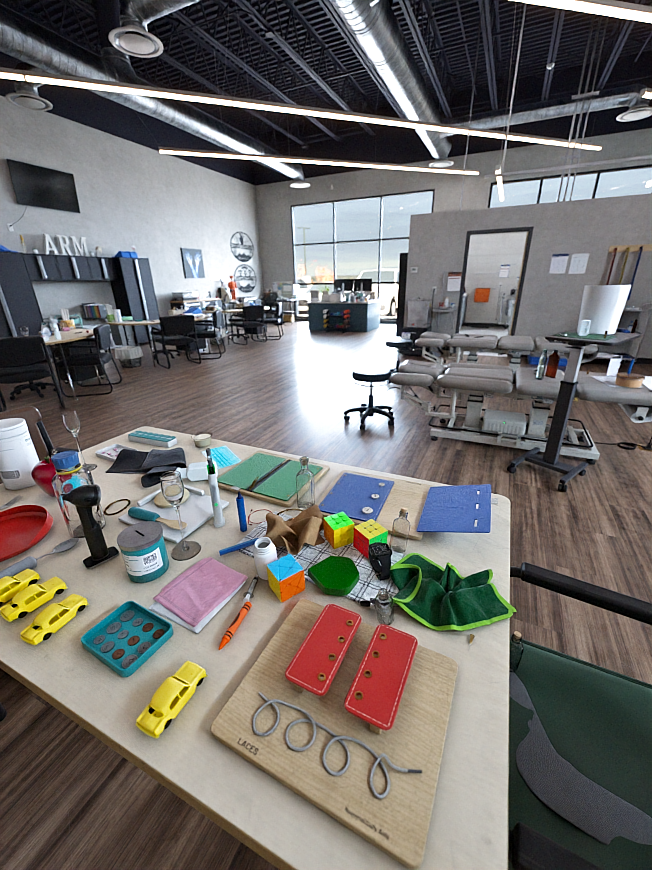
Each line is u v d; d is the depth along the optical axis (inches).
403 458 115.75
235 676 23.41
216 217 419.66
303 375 219.51
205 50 285.34
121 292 317.92
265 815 17.29
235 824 17.03
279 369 235.63
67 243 278.64
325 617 25.45
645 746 28.49
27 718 48.19
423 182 394.22
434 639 25.54
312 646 23.45
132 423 149.45
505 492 96.41
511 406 160.01
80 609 28.19
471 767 18.83
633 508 88.75
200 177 390.78
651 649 55.39
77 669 24.03
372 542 32.22
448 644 25.17
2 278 236.98
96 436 137.37
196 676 22.56
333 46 278.84
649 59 298.62
